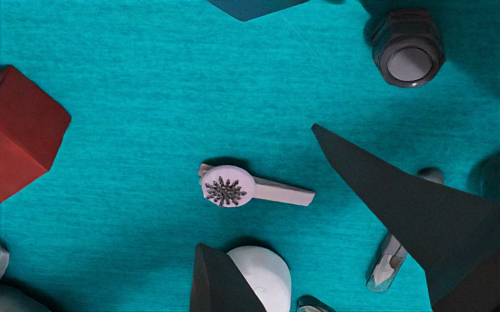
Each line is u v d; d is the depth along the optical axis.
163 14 0.429
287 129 0.476
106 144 0.495
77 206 0.535
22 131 0.438
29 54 0.453
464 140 0.472
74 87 0.467
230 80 0.455
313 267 0.560
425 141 0.475
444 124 0.465
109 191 0.523
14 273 0.589
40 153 0.443
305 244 0.544
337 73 0.446
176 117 0.476
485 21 0.417
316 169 0.497
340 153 0.158
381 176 0.144
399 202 0.137
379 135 0.474
